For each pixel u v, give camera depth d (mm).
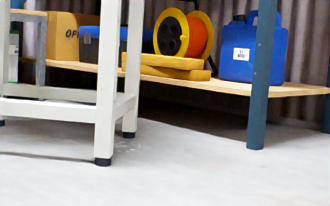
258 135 1452
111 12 1107
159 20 2010
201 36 1939
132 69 1471
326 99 1848
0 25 1500
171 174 1130
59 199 905
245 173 1186
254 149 1461
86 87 2869
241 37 1737
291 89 1629
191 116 2049
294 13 1992
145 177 1090
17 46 2177
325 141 1691
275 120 2061
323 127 1861
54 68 2692
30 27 2551
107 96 1131
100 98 1134
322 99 1915
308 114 1965
